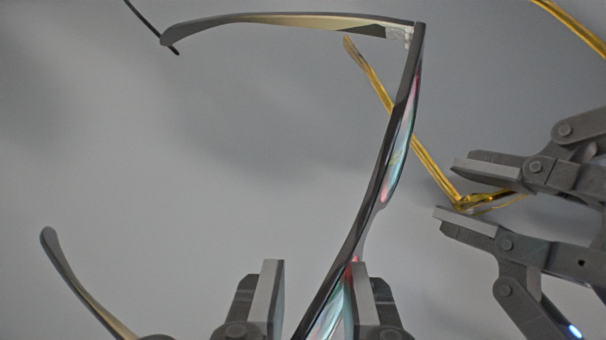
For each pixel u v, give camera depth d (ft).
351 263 0.439
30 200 0.834
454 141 0.880
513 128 0.890
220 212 0.826
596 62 0.949
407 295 0.771
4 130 0.887
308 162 0.863
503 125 0.893
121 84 0.927
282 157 0.867
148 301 0.767
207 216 0.823
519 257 0.564
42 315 0.758
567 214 0.825
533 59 0.951
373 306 0.362
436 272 0.786
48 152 0.870
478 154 0.685
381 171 0.426
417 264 0.791
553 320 0.517
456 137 0.883
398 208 0.829
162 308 0.763
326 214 0.824
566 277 0.524
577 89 0.924
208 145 0.876
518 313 0.541
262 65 0.945
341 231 0.813
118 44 0.964
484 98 0.916
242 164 0.861
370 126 0.892
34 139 0.880
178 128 0.890
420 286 0.777
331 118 0.898
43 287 0.775
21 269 0.787
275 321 0.361
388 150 0.428
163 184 0.846
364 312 0.354
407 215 0.824
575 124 0.567
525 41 0.968
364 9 1.000
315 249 0.800
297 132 0.887
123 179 0.849
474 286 0.777
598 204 0.540
